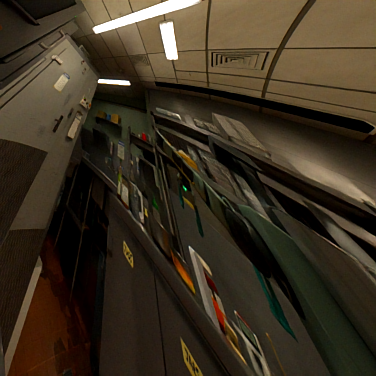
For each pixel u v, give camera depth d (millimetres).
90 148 3867
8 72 726
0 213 1182
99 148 3761
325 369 1010
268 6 1426
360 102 1864
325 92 1890
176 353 861
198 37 1848
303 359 1023
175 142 3015
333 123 2070
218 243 1181
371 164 2081
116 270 1007
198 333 856
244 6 1460
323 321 646
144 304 929
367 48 1519
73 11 555
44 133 1451
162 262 950
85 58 2508
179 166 874
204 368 833
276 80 1944
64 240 3128
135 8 1881
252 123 2394
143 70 2996
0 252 1221
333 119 2031
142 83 3469
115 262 1021
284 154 2153
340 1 1341
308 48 1606
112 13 2120
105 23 2298
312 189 1332
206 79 2394
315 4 1370
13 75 744
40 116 1430
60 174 1613
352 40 1499
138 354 894
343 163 2089
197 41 1900
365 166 2073
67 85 1851
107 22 2284
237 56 1858
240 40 1711
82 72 2236
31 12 348
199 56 2082
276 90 2068
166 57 2378
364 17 1386
